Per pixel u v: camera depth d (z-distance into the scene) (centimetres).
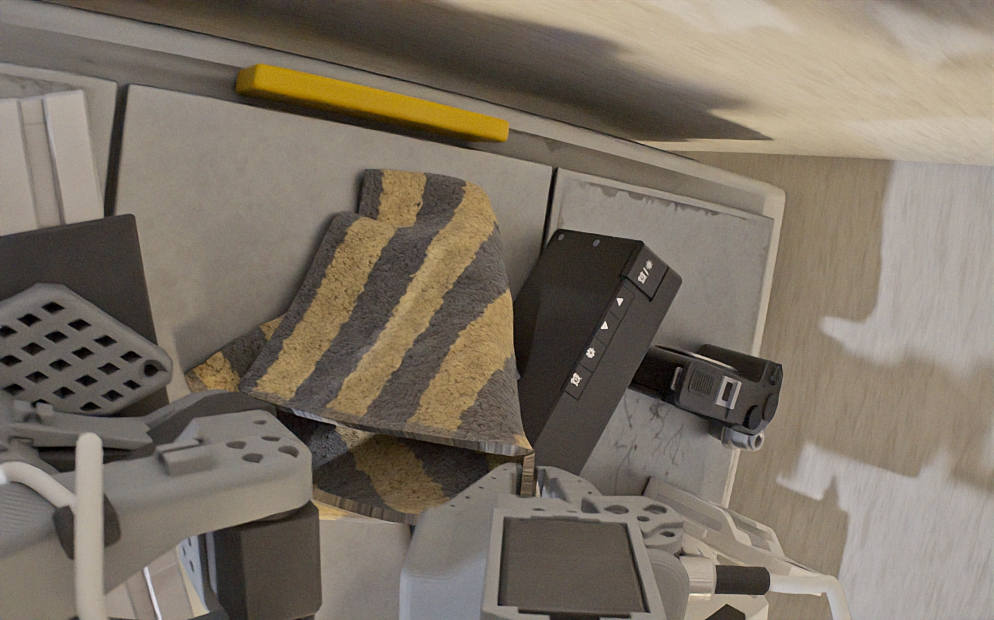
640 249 38.2
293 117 33.7
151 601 29.9
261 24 46.4
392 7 38.9
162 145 30.4
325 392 30.2
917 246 57.3
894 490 57.5
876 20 27.8
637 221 48.3
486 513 17.5
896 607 56.2
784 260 67.9
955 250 54.6
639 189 47.9
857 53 32.8
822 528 62.8
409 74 58.5
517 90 59.0
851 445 61.2
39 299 23.0
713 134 64.6
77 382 24.2
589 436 37.8
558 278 41.5
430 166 38.5
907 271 57.9
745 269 56.4
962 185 54.2
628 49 40.5
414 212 36.6
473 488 21.8
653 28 35.6
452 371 28.3
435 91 39.6
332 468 32.0
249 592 17.4
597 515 14.6
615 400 38.4
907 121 44.2
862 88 38.8
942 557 53.5
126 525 14.8
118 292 26.2
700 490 58.1
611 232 47.0
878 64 33.7
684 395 44.1
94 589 10.4
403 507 26.4
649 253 38.5
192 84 31.8
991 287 52.0
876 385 59.7
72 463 20.5
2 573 13.0
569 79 51.5
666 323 51.8
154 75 30.7
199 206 31.9
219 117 31.7
